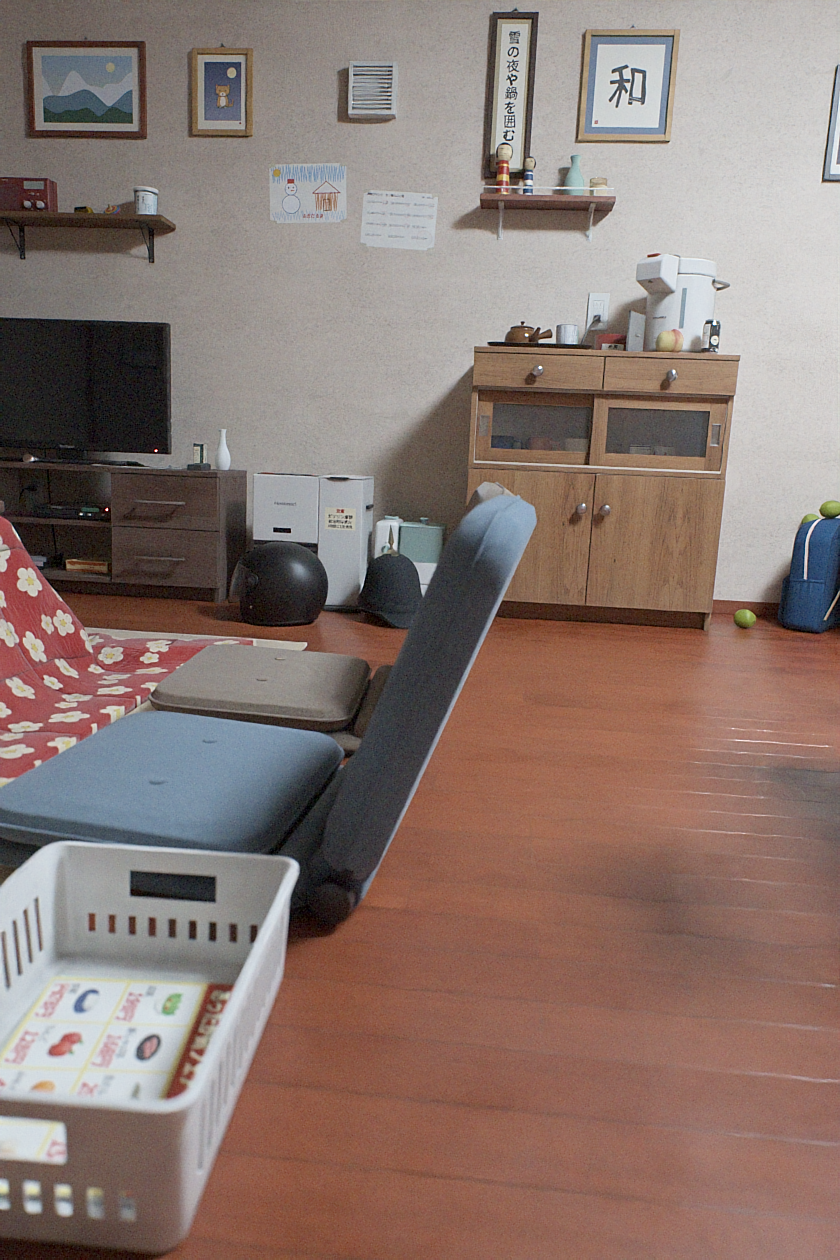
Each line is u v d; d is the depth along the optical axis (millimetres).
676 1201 656
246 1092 747
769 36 2895
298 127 3086
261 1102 737
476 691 2037
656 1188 667
